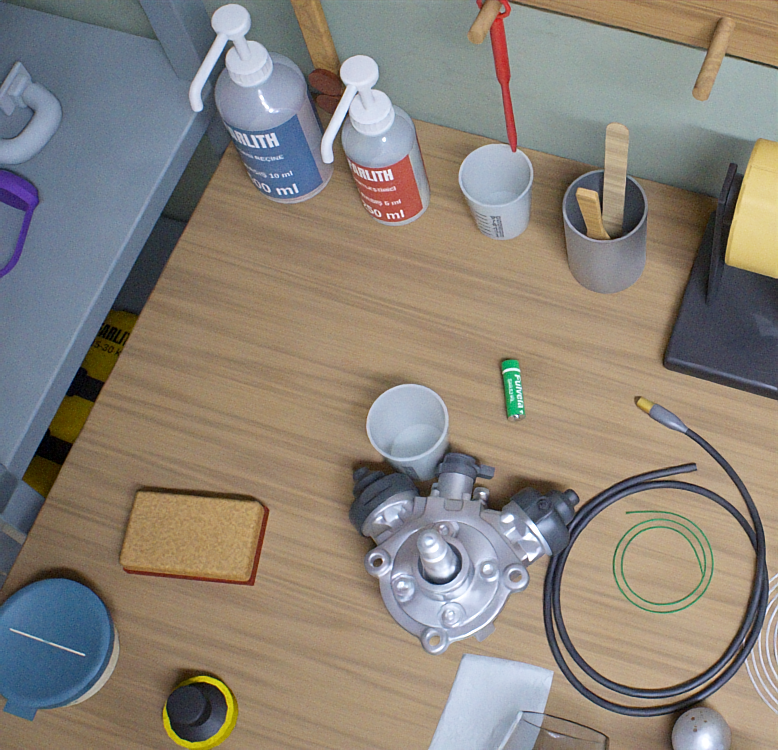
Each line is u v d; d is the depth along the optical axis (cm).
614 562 98.3
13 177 105.6
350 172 113.2
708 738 88.9
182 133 112.4
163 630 95.5
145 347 105.5
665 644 95.8
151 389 103.9
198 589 96.9
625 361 105.8
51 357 102.8
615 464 101.9
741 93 99.6
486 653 95.3
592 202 93.5
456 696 93.8
